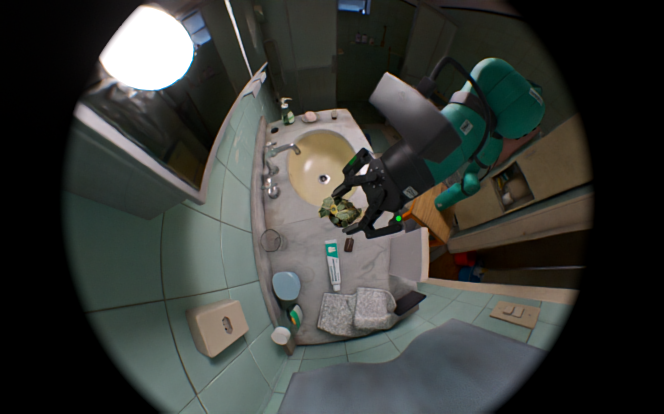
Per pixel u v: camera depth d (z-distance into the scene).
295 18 0.338
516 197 0.360
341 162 0.718
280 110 1.295
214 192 0.234
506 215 0.429
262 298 0.299
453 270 1.005
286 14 0.285
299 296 0.372
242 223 0.340
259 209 0.441
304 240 0.444
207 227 0.191
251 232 0.384
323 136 0.682
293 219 0.471
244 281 0.256
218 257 0.198
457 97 0.066
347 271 0.403
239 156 0.377
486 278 0.657
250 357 0.113
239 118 0.369
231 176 0.319
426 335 0.133
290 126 0.653
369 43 0.942
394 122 0.072
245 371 0.074
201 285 0.122
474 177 0.320
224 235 0.243
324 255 0.425
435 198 0.622
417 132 0.059
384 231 0.168
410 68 0.835
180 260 0.100
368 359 0.178
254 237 0.374
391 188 0.165
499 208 0.488
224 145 0.284
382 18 0.520
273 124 0.673
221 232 0.234
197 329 0.057
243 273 0.267
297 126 0.650
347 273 0.400
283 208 0.486
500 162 0.491
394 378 0.072
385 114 0.077
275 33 0.435
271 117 0.873
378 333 0.299
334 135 0.651
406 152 0.124
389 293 0.345
